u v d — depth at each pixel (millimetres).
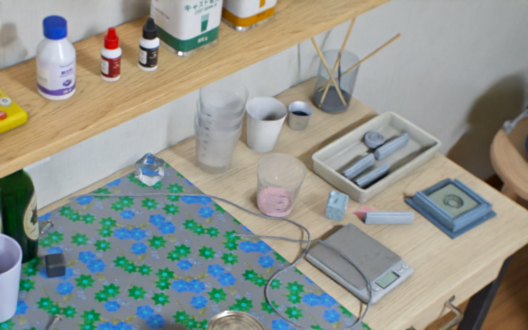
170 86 1299
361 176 1642
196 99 1635
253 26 1413
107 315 1377
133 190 1567
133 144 1589
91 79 1294
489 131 2586
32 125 1215
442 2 2012
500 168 2233
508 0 2211
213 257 1477
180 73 1322
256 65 1695
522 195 2193
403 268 1478
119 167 1600
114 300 1398
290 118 1708
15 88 1265
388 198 1612
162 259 1464
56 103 1251
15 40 1293
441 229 1565
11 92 1258
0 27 1264
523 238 1574
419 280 1485
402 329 1435
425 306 1448
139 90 1287
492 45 2291
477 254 1536
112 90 1281
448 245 1545
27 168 1449
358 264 1470
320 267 1473
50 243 1467
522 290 2560
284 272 1468
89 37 1362
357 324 1405
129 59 1334
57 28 1192
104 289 1411
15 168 1176
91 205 1533
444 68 2193
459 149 2521
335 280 1468
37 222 1403
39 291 1398
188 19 1310
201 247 1490
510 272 2603
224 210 1553
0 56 1292
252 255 1488
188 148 1656
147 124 1584
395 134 1731
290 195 1519
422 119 2270
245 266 1470
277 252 1497
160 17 1340
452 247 1542
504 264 1659
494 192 1646
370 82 2003
